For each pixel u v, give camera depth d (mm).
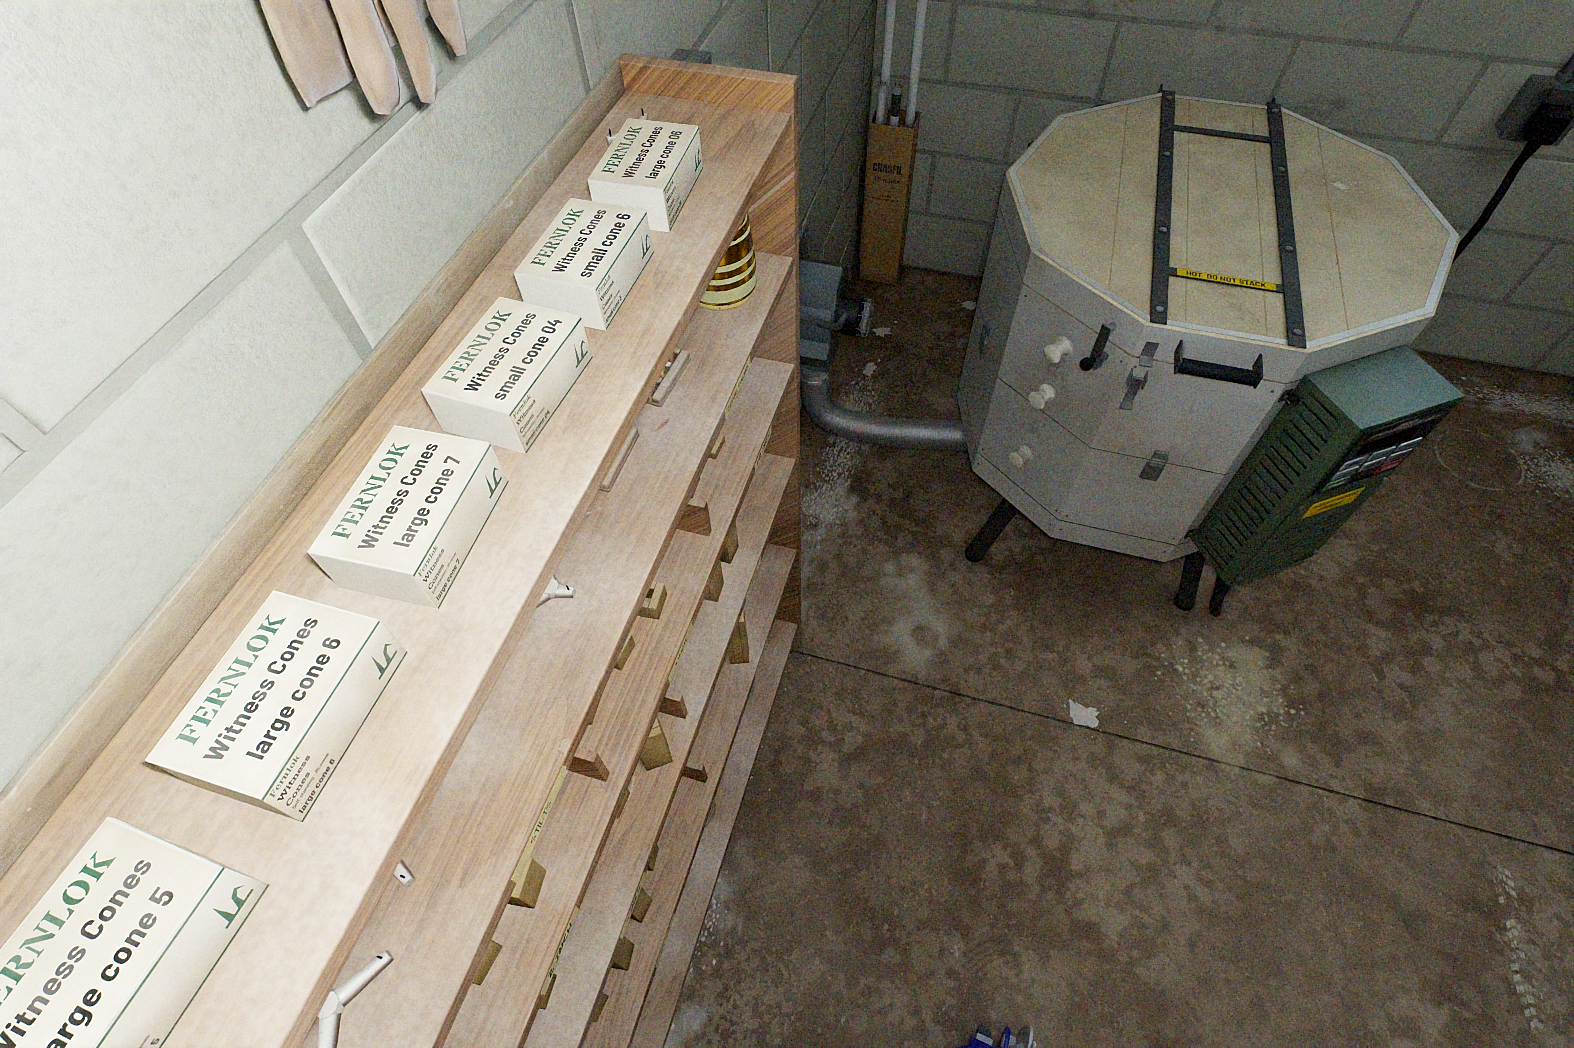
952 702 1794
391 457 529
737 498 1008
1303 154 1505
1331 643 1859
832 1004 1466
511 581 523
